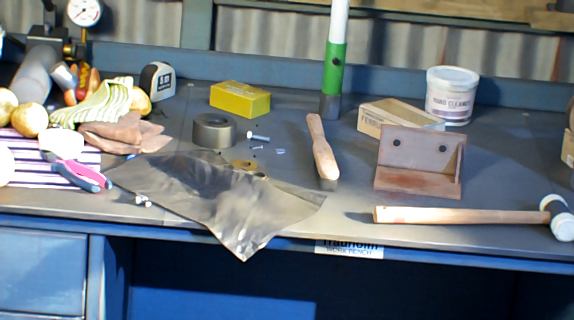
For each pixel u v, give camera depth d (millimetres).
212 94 3046
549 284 2986
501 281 3334
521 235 2622
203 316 3369
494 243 2582
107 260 2703
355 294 3347
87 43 3161
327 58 3005
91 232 2594
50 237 2591
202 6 3153
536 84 3185
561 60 3242
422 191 2737
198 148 2848
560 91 3190
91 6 3056
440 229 2614
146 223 2555
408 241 2563
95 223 2588
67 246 2597
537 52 3251
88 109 2864
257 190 2635
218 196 2620
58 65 2960
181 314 3368
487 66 3253
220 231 2542
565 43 3231
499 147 2992
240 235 2546
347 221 2610
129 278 3280
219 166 2766
